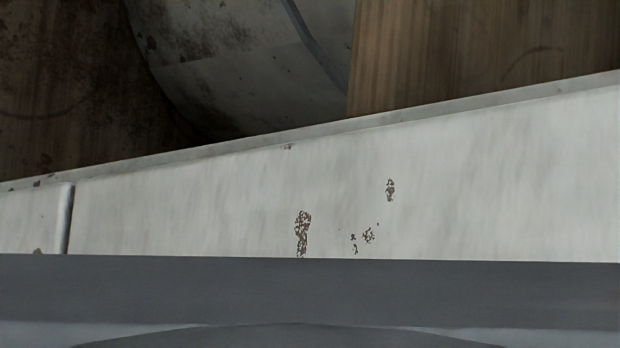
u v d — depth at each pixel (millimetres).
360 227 489
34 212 604
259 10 859
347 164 498
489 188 458
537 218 444
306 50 850
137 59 949
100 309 144
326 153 505
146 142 948
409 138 482
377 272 157
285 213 512
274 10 851
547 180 444
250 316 142
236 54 889
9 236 612
